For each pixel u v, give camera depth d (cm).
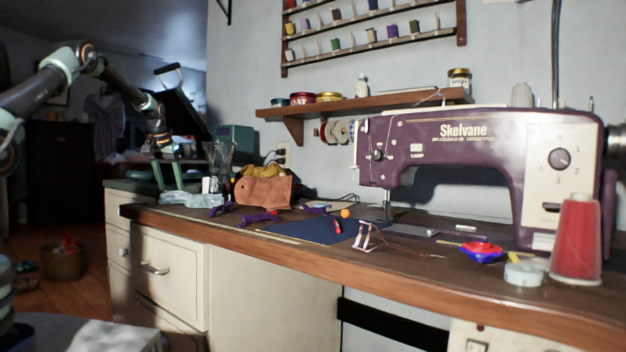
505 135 53.6
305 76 130.4
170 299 80.7
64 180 384.9
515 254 51.3
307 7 128.4
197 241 73.9
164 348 81.9
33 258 256.0
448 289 37.4
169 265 80.2
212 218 76.2
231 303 78.7
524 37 82.7
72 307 177.4
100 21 341.8
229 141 129.5
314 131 116.1
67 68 49.7
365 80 113.8
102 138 437.6
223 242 63.4
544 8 78.9
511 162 53.3
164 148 88.1
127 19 344.3
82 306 180.6
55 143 372.7
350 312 113.2
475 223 78.4
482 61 90.5
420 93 87.9
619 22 71.7
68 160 387.4
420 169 103.0
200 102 579.5
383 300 112.9
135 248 92.1
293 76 134.3
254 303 84.7
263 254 56.5
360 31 114.3
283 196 88.6
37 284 199.0
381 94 97.0
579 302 31.7
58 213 380.5
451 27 92.7
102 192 427.1
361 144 70.6
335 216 82.0
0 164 38.1
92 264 257.1
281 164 139.9
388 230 67.8
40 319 52.4
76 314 169.8
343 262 46.3
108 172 425.5
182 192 96.8
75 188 396.6
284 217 79.4
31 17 330.9
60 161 379.4
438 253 51.7
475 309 35.5
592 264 36.5
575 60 75.5
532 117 50.8
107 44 423.3
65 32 365.8
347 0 117.0
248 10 149.8
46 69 47.9
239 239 60.4
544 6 78.9
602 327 28.2
